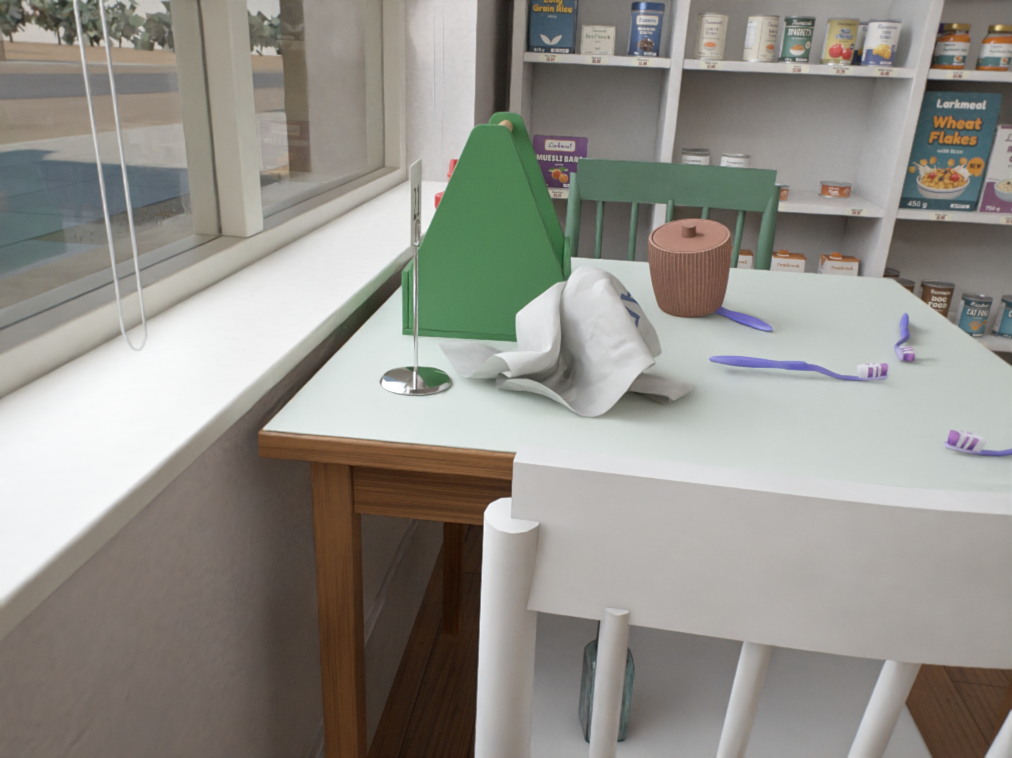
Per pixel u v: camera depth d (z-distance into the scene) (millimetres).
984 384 858
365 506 736
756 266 1545
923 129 2064
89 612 522
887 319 1076
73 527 479
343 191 1507
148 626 597
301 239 1253
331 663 795
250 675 800
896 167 2069
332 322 899
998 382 865
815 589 348
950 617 346
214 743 730
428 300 908
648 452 668
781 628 358
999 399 819
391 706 1393
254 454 763
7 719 455
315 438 672
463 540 1512
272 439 676
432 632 1577
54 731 497
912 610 346
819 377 855
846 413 766
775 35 2043
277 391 807
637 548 356
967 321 2229
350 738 827
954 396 821
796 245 2465
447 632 1571
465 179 857
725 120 2361
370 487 728
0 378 650
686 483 341
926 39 1960
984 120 2042
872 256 2178
